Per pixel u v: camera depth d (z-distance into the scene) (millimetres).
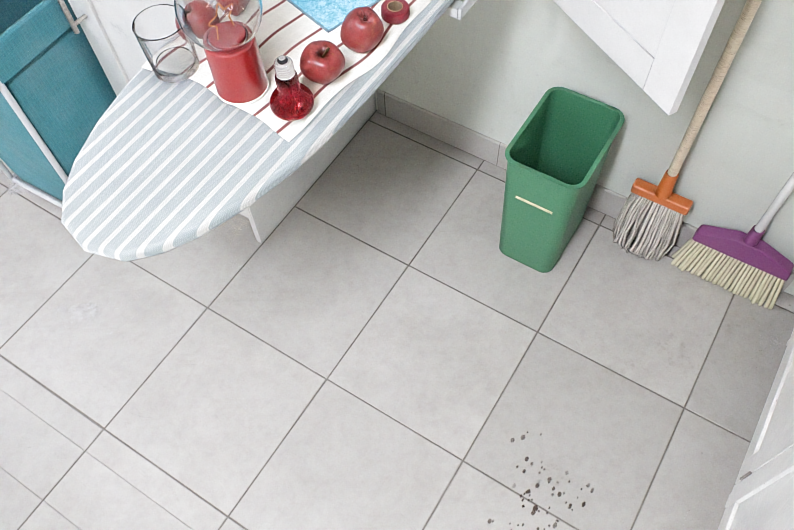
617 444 1717
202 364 1863
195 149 1048
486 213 2088
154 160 1039
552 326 1889
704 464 1685
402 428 1755
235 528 1642
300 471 1707
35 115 1672
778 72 1454
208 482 1700
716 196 1798
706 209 1850
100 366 1870
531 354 1848
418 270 1995
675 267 1971
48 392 1835
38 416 1802
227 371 1850
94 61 1759
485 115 2049
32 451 1754
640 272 1966
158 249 965
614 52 1262
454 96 2061
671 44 1124
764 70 1467
